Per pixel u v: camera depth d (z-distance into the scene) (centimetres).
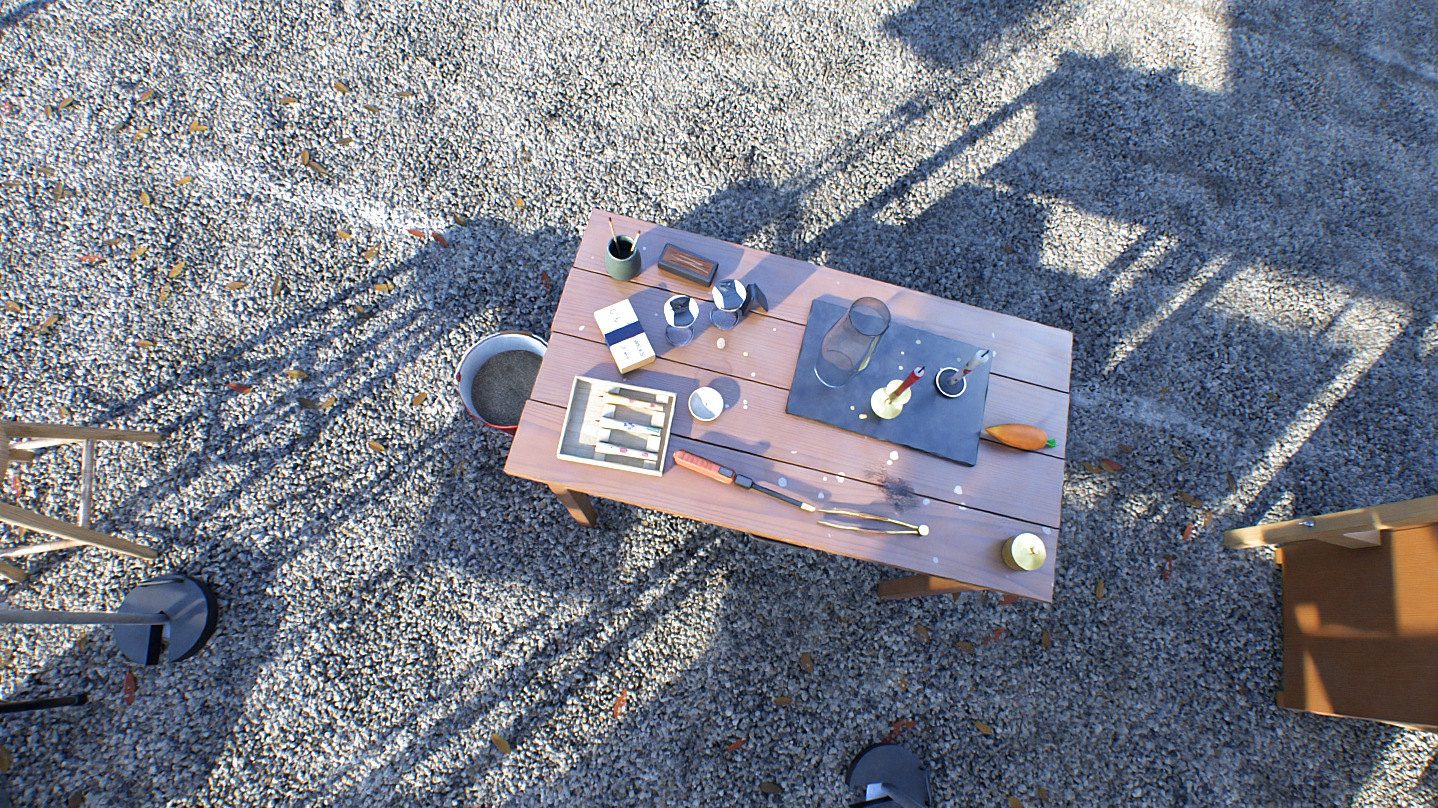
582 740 173.4
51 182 201.1
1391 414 225.7
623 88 229.8
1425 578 159.5
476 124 219.3
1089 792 180.5
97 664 165.6
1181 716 188.5
